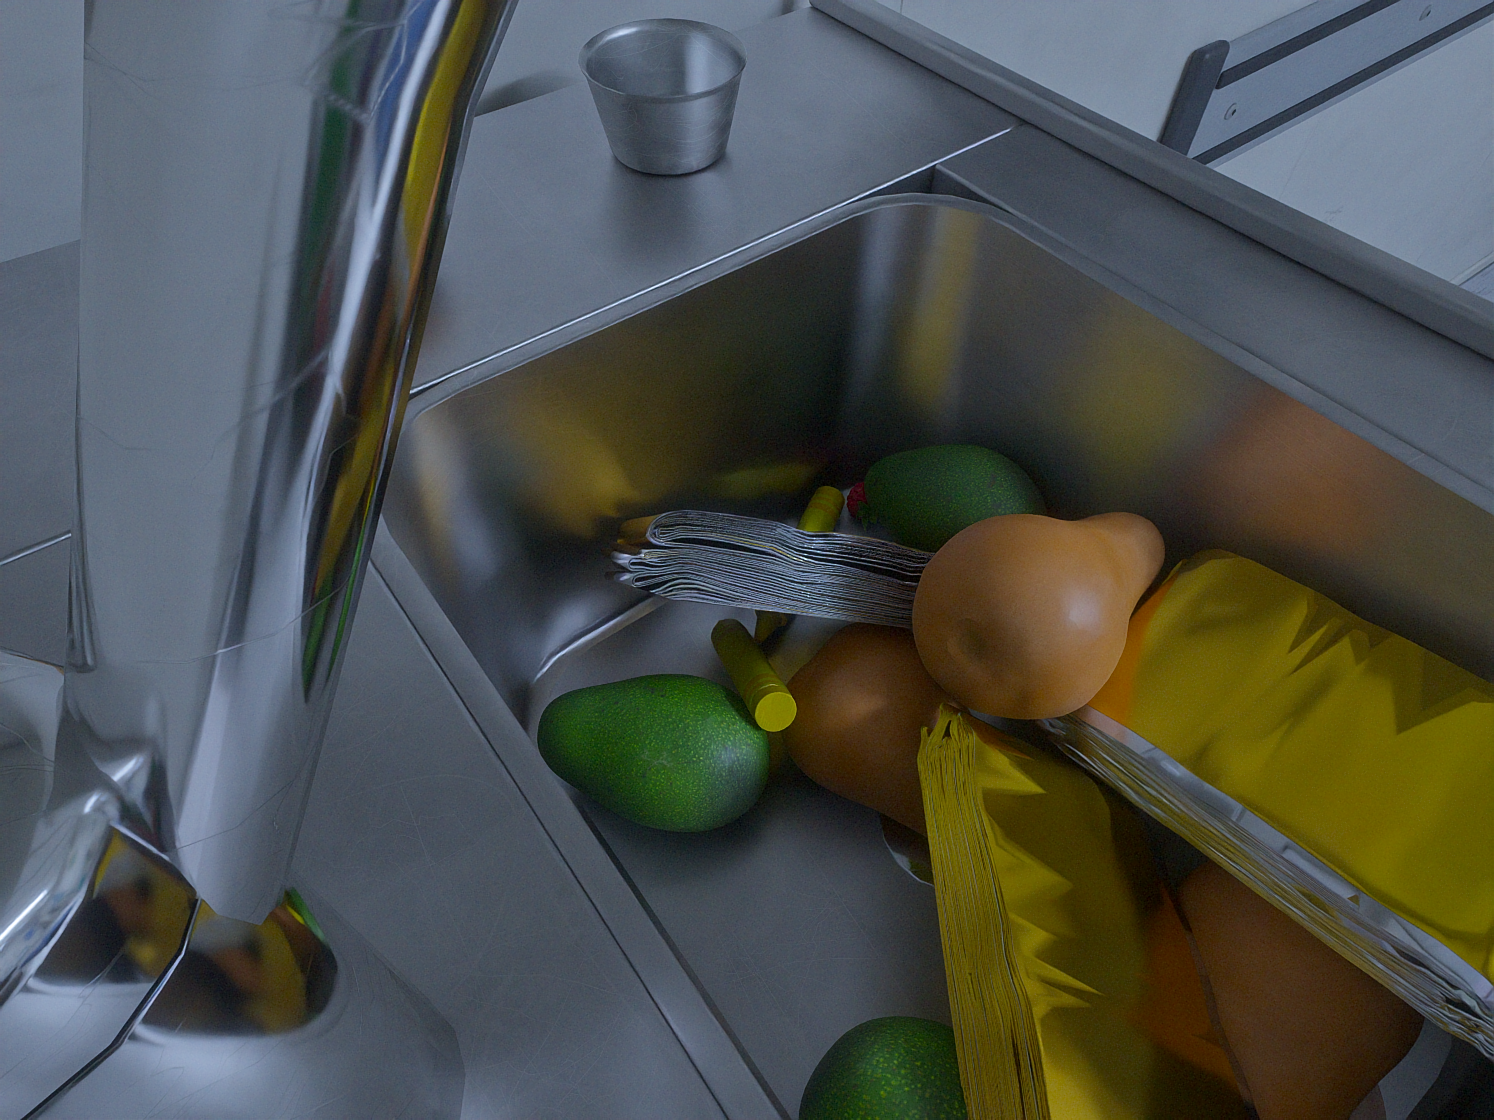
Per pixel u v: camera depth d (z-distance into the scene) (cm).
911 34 43.5
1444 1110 30.5
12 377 30.4
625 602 42.1
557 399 32.9
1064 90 67.7
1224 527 34.1
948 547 29.8
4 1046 7.5
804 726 33.8
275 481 6.7
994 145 39.6
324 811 21.3
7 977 7.2
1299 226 33.7
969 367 40.9
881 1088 24.1
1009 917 25.2
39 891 7.4
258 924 10.3
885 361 42.3
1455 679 28.3
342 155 5.6
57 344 31.4
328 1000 12.1
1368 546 30.3
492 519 34.2
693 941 33.7
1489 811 25.9
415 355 7.3
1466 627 29.0
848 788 33.8
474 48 5.8
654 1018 18.7
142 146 5.4
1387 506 29.3
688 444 38.5
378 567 25.8
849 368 42.0
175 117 5.3
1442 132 121.4
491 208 36.6
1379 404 29.7
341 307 6.2
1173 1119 24.2
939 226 37.7
